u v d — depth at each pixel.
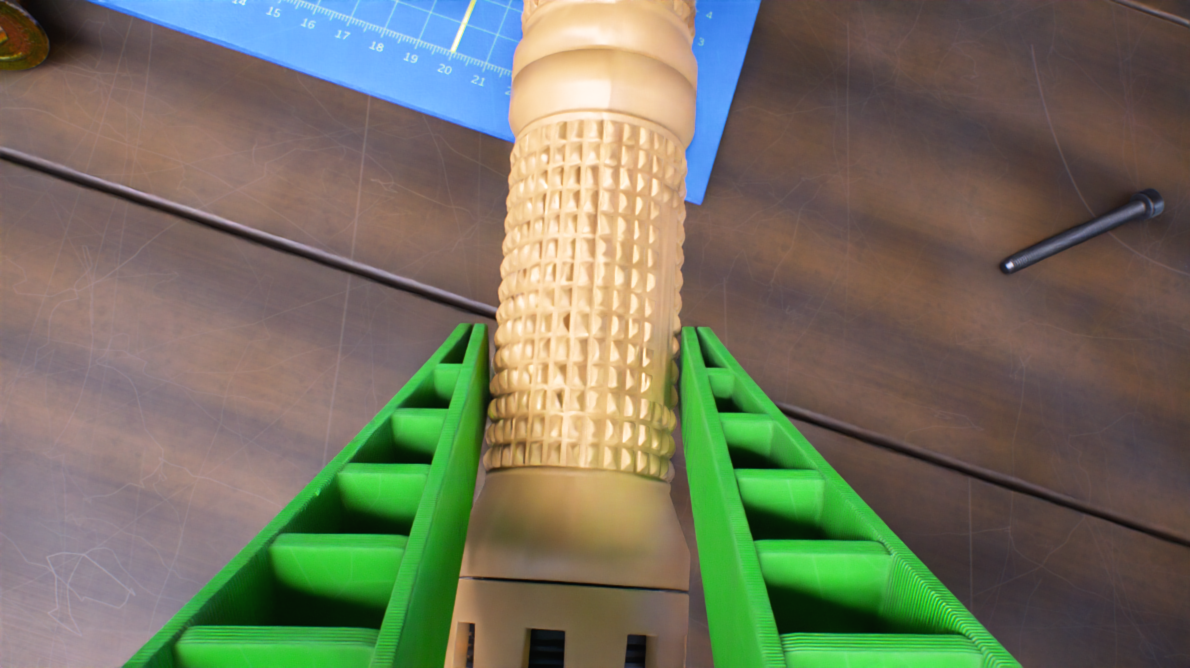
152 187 0.258
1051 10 0.315
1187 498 0.271
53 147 0.258
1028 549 0.260
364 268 0.260
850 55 0.300
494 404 0.135
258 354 0.249
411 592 0.082
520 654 0.117
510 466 0.129
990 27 0.310
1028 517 0.263
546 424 0.127
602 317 0.129
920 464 0.263
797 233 0.279
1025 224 0.290
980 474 0.267
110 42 0.269
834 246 0.280
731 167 0.283
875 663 0.077
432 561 0.091
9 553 0.228
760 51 0.296
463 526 0.115
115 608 0.227
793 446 0.108
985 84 0.303
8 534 0.229
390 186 0.267
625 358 0.130
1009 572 0.258
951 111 0.298
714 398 0.127
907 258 0.281
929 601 0.083
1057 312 0.283
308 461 0.243
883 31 0.304
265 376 0.248
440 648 0.098
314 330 0.253
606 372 0.129
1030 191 0.294
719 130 0.282
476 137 0.275
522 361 0.132
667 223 0.139
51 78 0.264
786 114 0.291
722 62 0.289
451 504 0.104
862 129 0.292
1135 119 0.307
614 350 0.129
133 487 0.236
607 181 0.134
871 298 0.276
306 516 0.094
